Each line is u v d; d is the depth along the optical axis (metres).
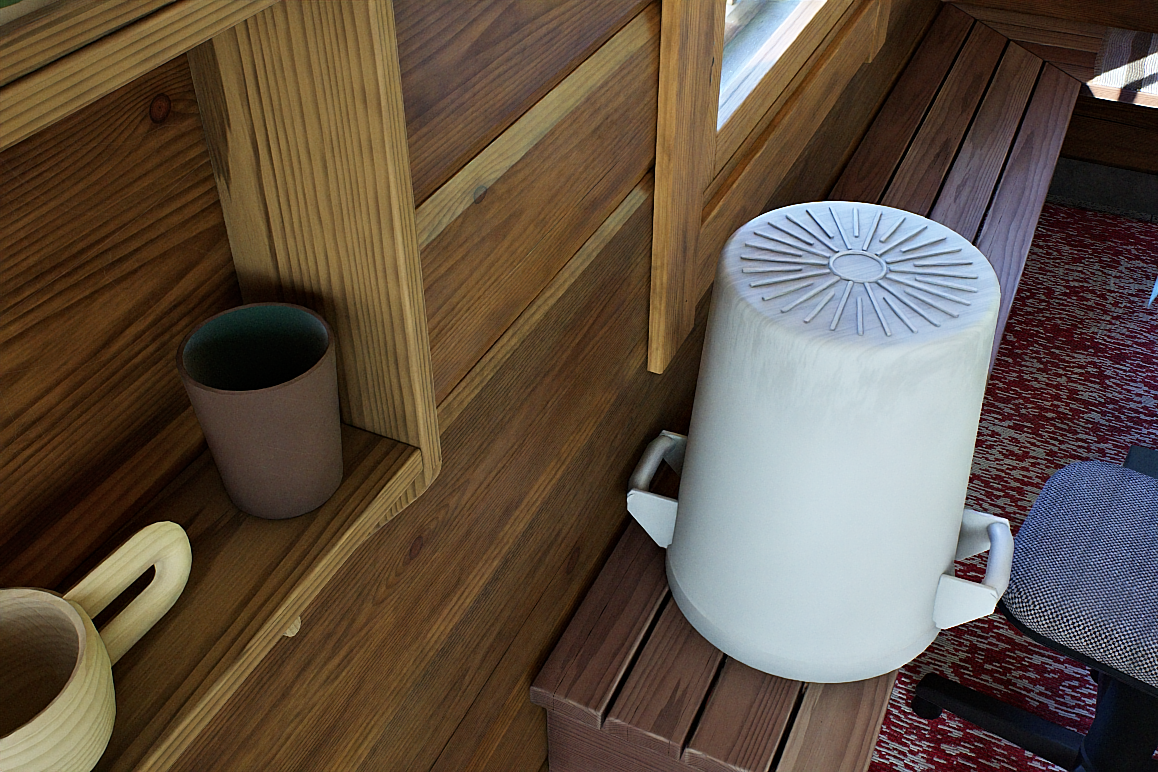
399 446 0.642
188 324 0.608
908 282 1.116
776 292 1.103
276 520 0.597
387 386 0.623
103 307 0.549
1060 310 2.648
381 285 0.580
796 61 1.662
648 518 1.384
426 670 1.022
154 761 0.489
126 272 0.557
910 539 1.181
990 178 2.180
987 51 2.650
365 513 0.602
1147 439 2.297
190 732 0.507
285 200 0.574
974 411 1.144
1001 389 2.423
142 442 0.613
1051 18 2.806
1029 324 2.605
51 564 0.568
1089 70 2.565
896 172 2.205
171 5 0.387
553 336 1.087
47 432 0.538
